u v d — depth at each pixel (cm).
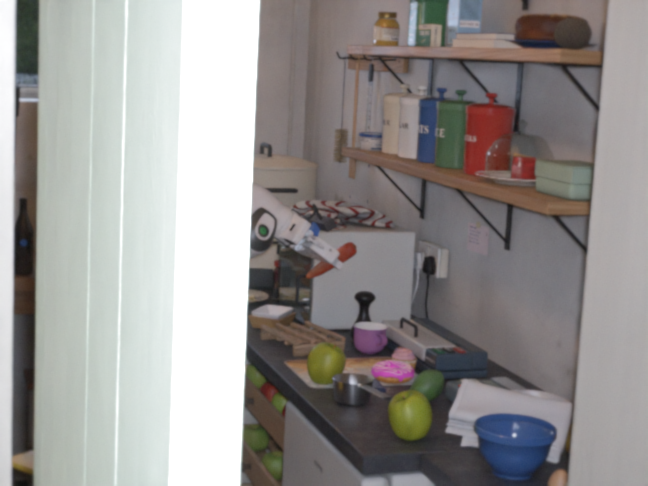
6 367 116.5
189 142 33.8
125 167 46.0
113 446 49.4
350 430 244.9
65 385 76.1
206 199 34.2
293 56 458.5
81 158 64.8
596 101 261.6
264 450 354.3
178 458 35.2
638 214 157.6
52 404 89.1
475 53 265.4
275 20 456.1
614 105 163.1
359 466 231.7
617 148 162.4
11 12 111.2
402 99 321.7
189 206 34.1
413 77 361.4
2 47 111.4
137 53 42.7
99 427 55.0
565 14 248.9
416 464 233.5
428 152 309.5
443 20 313.6
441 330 309.4
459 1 292.8
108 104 51.8
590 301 169.1
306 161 392.9
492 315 309.9
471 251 322.6
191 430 35.2
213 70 33.6
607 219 164.8
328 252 290.5
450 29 298.6
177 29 34.2
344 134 406.3
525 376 293.5
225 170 34.2
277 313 338.4
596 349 167.6
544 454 218.8
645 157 156.0
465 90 298.6
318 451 258.8
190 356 34.8
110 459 50.4
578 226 268.9
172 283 34.8
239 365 35.3
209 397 35.2
